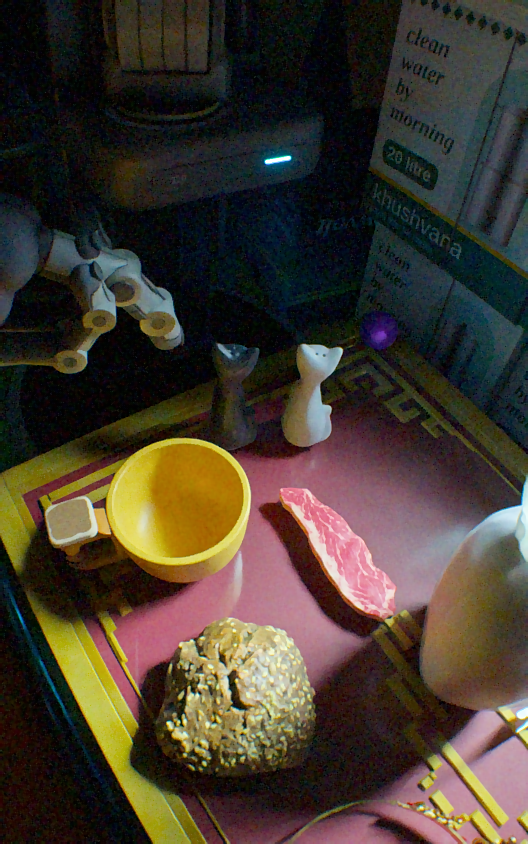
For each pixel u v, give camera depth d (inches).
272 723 14.32
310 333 61.67
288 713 14.54
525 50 19.63
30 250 12.77
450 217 26.64
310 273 56.58
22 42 46.24
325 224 52.47
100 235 15.21
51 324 15.35
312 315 61.27
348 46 37.16
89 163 23.54
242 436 20.97
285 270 57.14
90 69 25.47
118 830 28.03
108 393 40.72
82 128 23.57
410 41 23.65
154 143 22.47
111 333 38.70
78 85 25.76
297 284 57.08
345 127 45.38
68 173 28.95
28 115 37.49
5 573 38.90
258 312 47.36
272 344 45.09
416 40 23.38
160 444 18.22
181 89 24.22
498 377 30.23
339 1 36.88
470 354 31.29
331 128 45.02
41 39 24.21
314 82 42.67
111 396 40.56
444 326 32.09
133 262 14.99
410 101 25.33
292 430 21.28
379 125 27.59
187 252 37.04
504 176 23.18
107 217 32.14
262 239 60.99
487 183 24.06
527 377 29.59
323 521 19.44
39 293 15.87
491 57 20.95
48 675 32.86
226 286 63.27
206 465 18.85
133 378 41.78
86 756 30.12
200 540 18.59
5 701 21.14
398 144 27.20
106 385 41.17
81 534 15.56
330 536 19.11
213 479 19.12
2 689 21.46
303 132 25.13
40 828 18.22
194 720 14.45
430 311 32.52
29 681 24.20
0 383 54.09
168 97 24.41
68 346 14.64
